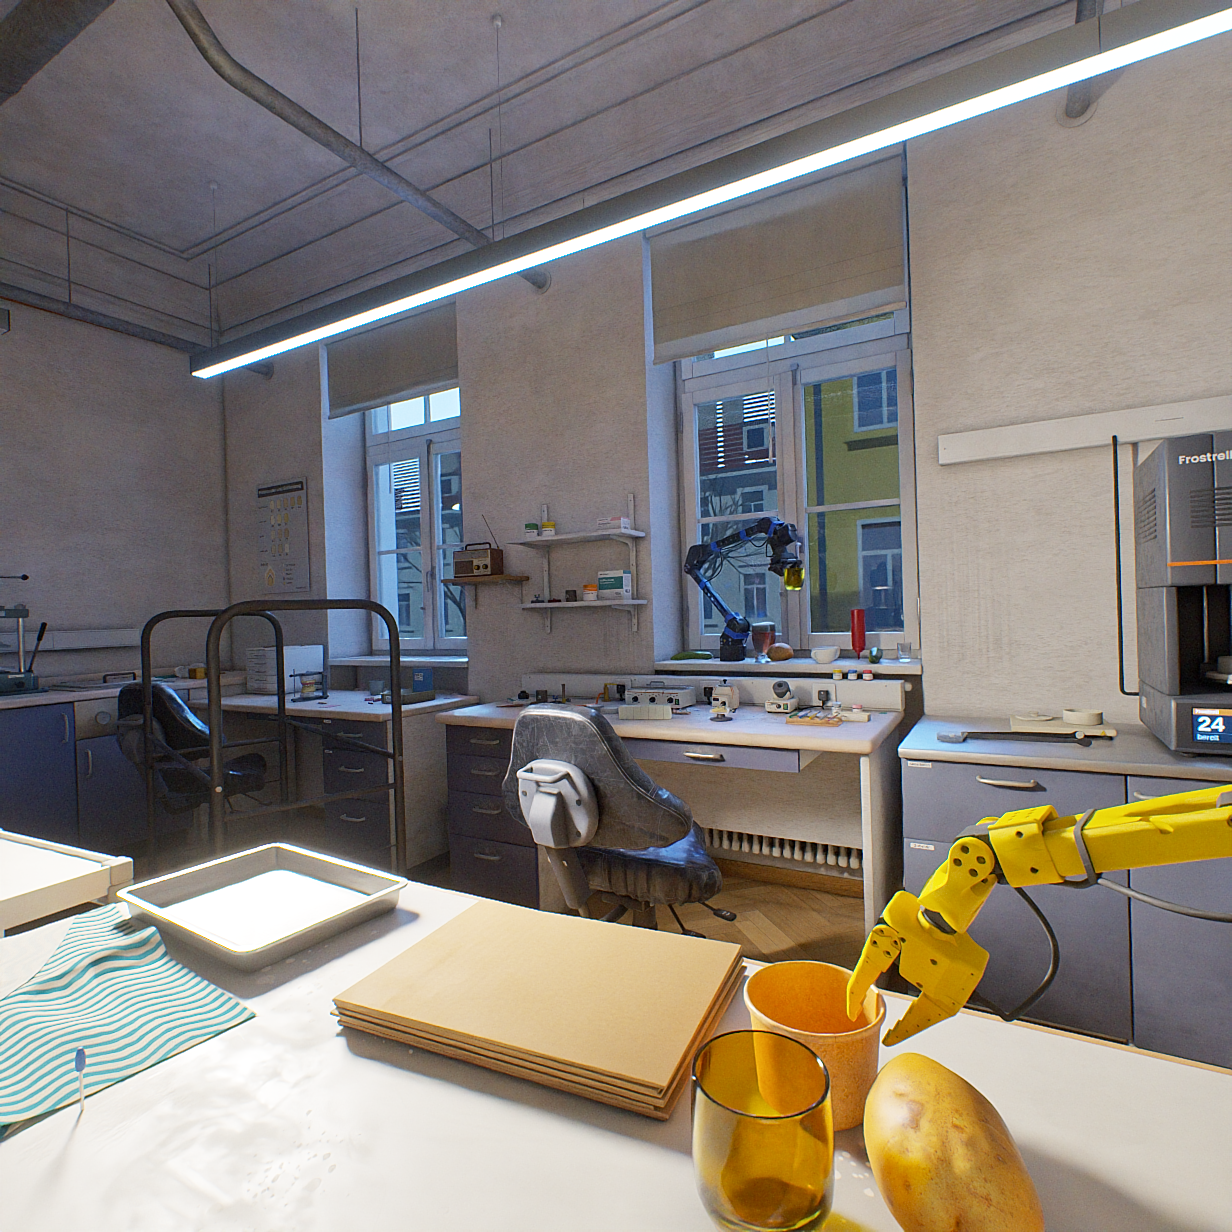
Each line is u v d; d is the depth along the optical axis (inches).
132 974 26.99
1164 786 66.16
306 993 25.35
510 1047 20.24
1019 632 93.81
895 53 99.30
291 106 84.54
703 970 24.09
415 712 124.75
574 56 103.67
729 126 112.08
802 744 81.09
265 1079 20.63
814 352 118.52
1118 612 86.11
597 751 60.20
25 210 138.24
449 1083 20.21
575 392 128.40
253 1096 19.90
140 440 165.57
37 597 147.26
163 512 169.69
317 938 29.05
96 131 116.90
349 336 159.56
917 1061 16.19
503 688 138.18
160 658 168.26
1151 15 60.13
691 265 117.90
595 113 116.42
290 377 169.24
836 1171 16.61
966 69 67.26
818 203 107.22
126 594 162.13
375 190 135.43
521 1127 18.38
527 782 63.67
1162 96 85.13
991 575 95.34
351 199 138.08
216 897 34.44
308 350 165.71
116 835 136.47
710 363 127.59
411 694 129.78
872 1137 15.35
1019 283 93.02
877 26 98.72
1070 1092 19.04
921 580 99.75
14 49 82.04
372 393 157.12
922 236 98.81
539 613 133.44
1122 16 61.14
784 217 109.88
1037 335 92.12
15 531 144.26
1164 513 68.01
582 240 90.44
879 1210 15.52
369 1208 15.99
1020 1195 13.34
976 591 96.28
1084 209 89.29
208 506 179.29
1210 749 66.34
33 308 147.87
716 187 80.21
